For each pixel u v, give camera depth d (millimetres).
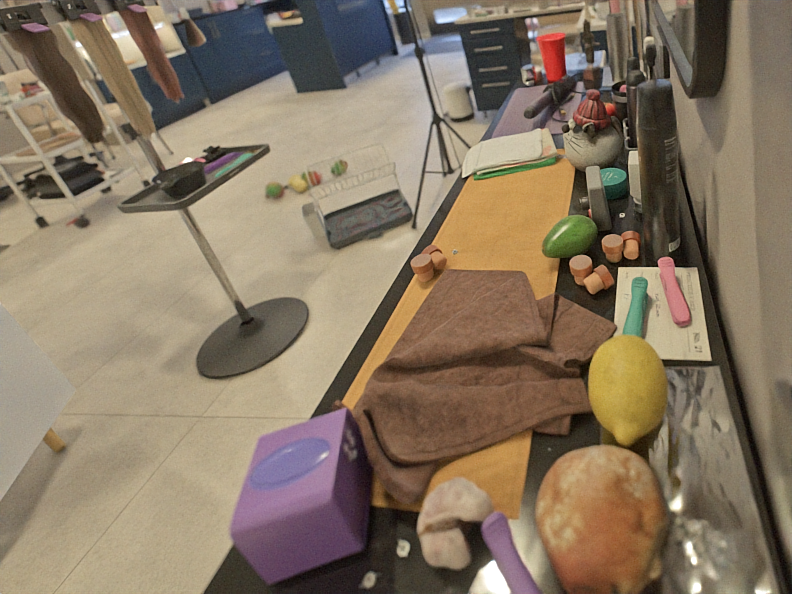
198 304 1988
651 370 418
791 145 287
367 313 1796
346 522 356
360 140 3507
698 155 701
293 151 3490
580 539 321
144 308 2014
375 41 5679
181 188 1324
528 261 681
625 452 372
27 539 1205
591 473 348
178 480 1293
